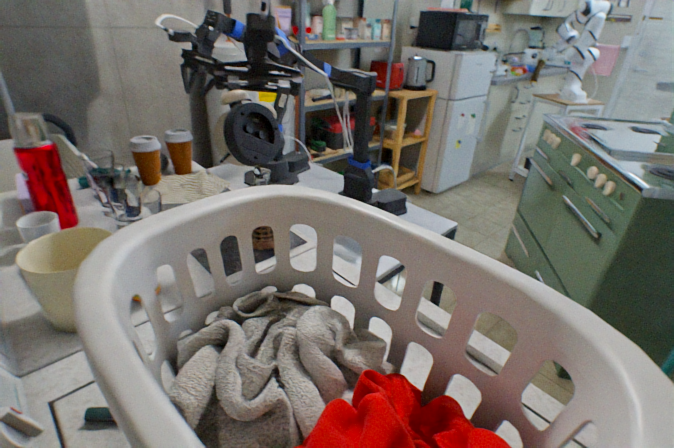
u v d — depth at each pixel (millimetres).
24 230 733
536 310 351
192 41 1030
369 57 2954
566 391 1636
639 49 4052
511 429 491
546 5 3881
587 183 1625
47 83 1704
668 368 1071
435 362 449
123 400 240
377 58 3015
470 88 2974
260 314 489
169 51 1987
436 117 3043
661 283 1410
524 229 2255
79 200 973
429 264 430
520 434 365
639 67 4090
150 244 412
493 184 3593
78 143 1869
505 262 2468
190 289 461
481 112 3237
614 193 1447
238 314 501
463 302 409
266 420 399
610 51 4169
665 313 1465
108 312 305
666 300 1439
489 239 2711
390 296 709
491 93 3257
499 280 377
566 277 1709
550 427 333
